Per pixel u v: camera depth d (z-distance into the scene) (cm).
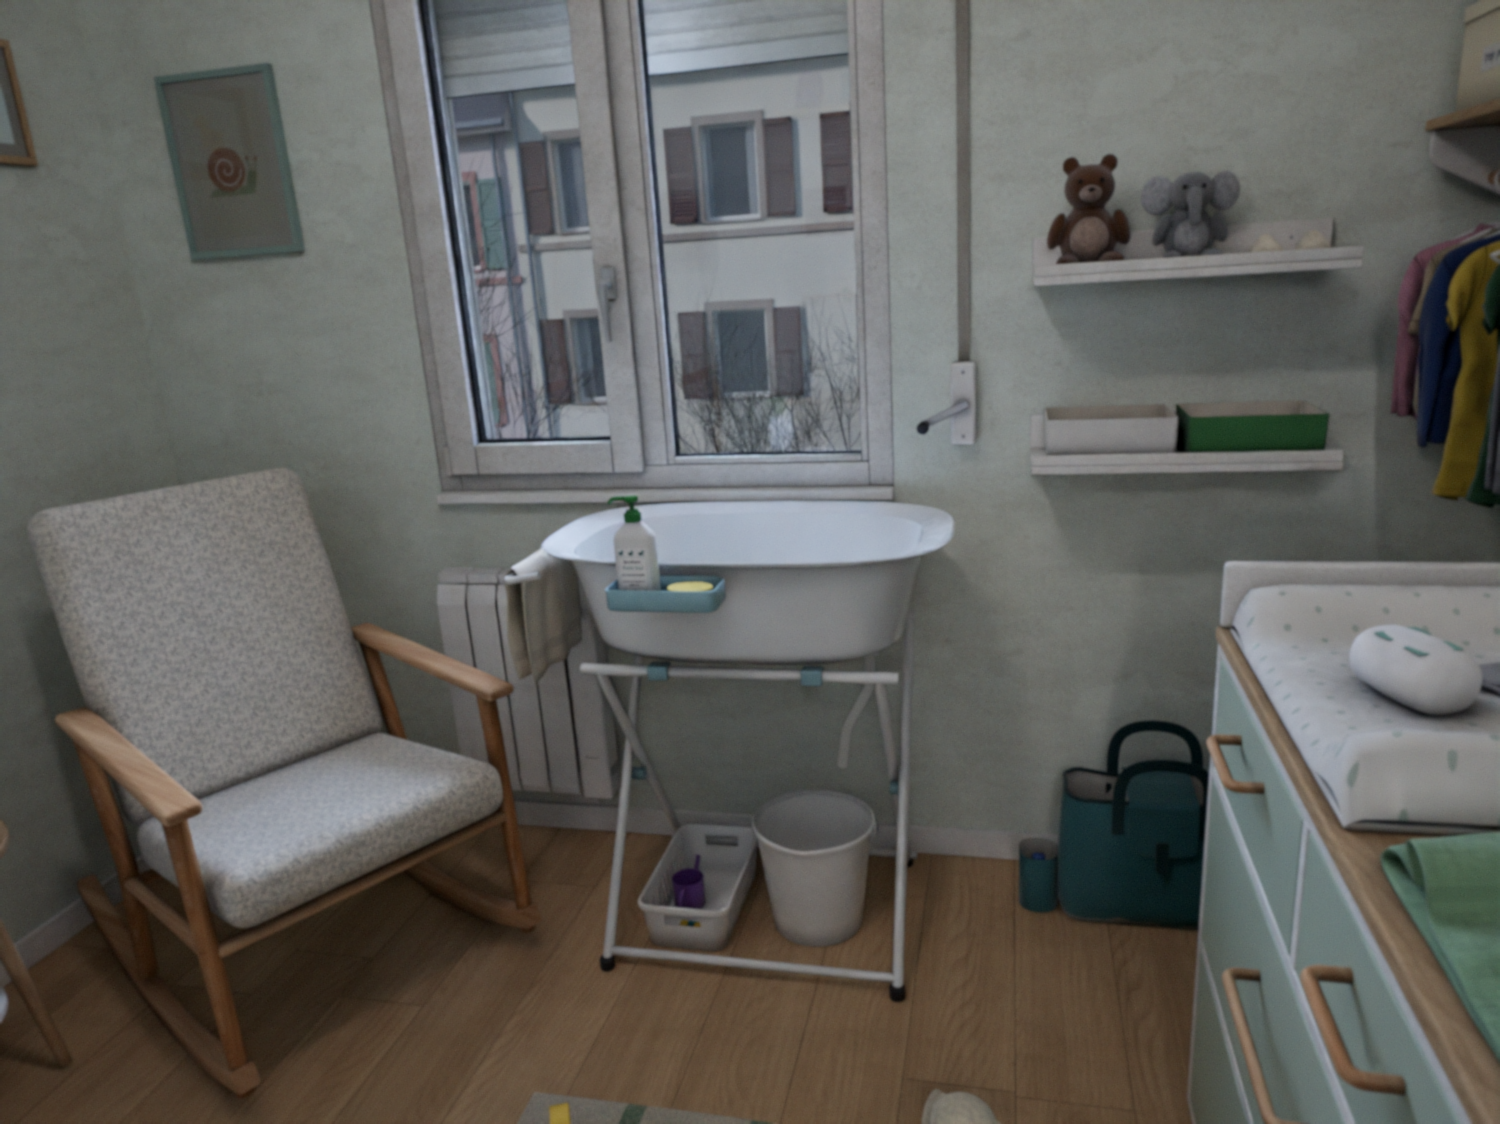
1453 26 181.9
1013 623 230.9
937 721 241.8
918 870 244.5
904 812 210.8
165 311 257.4
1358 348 199.7
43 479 232.9
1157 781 217.1
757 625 191.4
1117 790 210.5
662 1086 184.7
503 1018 204.3
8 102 222.6
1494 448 150.9
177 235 250.6
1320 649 121.1
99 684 202.8
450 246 235.8
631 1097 182.7
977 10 198.0
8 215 224.3
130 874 202.9
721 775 259.2
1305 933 98.0
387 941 230.7
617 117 219.4
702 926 217.8
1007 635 232.0
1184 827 208.5
